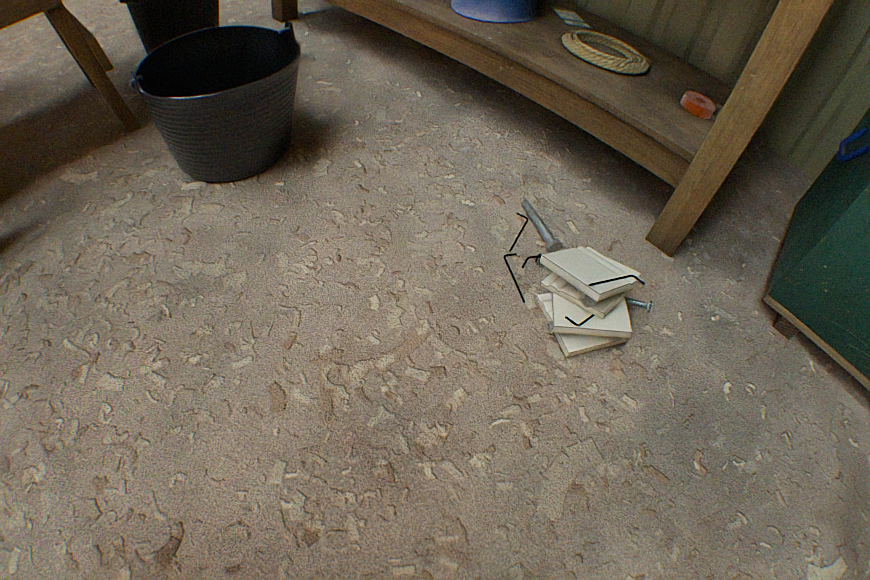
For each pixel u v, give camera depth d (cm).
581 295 70.1
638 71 92.9
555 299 75.2
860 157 68.8
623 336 70.1
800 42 52.6
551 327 72.9
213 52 87.5
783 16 52.2
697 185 78.9
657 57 106.2
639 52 105.7
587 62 94.0
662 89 92.8
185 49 83.1
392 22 108.9
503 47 91.5
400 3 102.3
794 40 53.0
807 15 49.6
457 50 101.0
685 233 86.3
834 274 68.7
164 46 78.4
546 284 76.9
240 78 94.0
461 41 98.7
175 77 84.0
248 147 81.4
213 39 85.8
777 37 54.6
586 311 72.9
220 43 87.0
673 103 89.1
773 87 59.4
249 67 92.5
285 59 88.4
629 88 89.2
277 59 89.8
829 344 75.5
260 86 72.0
